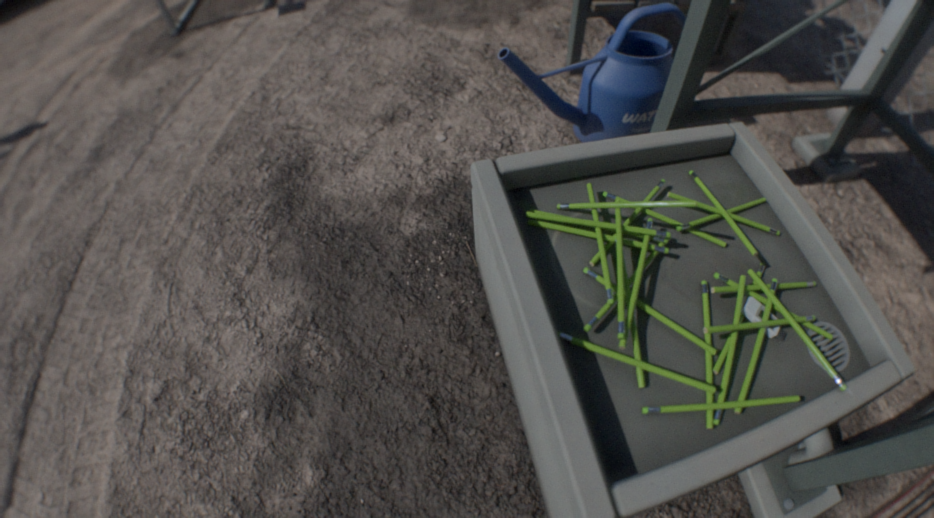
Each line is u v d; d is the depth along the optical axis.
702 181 0.610
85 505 0.522
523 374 0.507
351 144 0.975
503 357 0.677
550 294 0.513
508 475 0.574
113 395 0.637
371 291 0.752
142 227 0.864
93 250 0.833
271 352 0.690
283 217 0.858
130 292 0.764
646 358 0.461
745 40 1.260
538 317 0.448
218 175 0.945
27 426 0.590
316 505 0.552
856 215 0.816
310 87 1.127
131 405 0.629
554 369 0.415
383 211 0.854
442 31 1.270
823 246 0.488
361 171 0.922
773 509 0.487
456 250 0.795
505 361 0.662
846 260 0.469
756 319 0.464
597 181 0.613
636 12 0.709
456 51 1.193
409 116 1.023
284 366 0.675
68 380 0.650
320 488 0.566
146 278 0.782
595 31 1.255
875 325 0.417
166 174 0.962
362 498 0.559
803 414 0.367
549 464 0.449
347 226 0.837
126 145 1.055
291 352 0.690
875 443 0.351
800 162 0.914
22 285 0.783
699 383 0.414
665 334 0.476
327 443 0.604
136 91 1.233
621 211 0.580
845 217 0.813
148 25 1.591
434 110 1.032
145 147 1.037
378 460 0.590
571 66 0.776
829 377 0.428
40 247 0.850
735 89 1.082
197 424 0.616
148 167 0.985
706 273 0.520
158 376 0.662
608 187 0.606
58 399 0.626
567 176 0.606
